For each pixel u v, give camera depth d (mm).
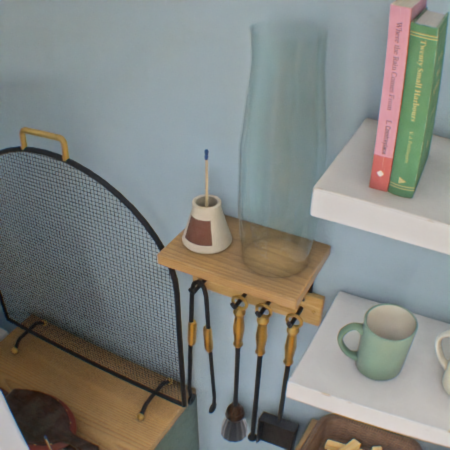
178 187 1057
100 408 1303
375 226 611
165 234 1138
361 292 977
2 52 1102
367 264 941
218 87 904
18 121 1186
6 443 568
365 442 1113
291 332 1024
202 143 978
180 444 1383
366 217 611
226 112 922
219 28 845
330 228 941
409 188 601
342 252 954
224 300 1155
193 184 1036
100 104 1044
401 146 580
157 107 984
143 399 1334
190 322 1157
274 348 1159
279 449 1354
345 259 958
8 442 571
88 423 1260
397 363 784
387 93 558
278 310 1074
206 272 896
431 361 837
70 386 1358
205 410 1410
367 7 716
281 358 1165
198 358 1302
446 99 729
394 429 763
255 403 1200
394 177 604
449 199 609
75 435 1176
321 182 635
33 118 1156
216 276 889
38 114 1142
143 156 1059
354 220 621
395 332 838
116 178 1124
